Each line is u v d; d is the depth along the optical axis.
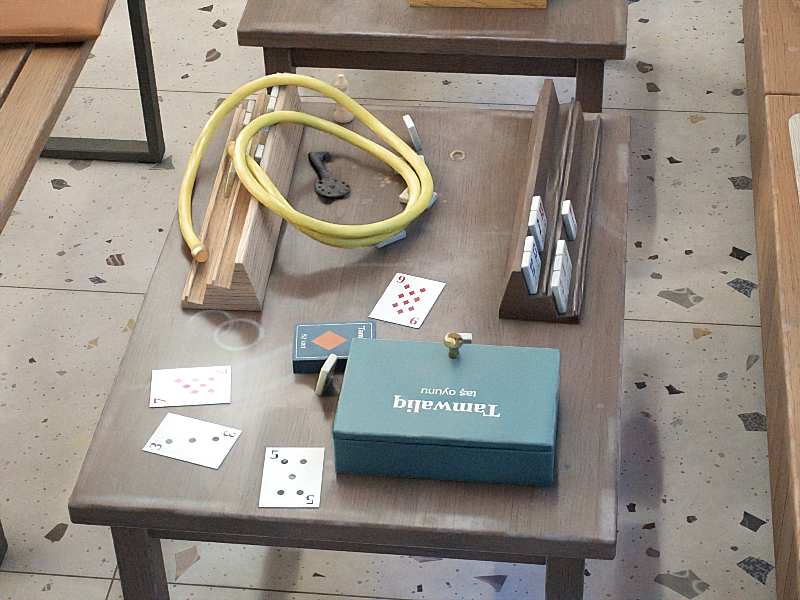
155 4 3.548
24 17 2.546
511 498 1.796
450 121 2.343
